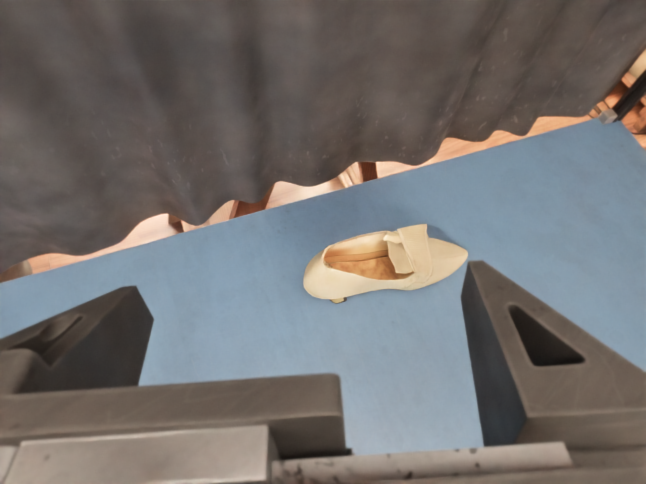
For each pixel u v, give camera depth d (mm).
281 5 433
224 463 70
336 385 75
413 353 591
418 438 545
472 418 558
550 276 654
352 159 711
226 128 538
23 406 76
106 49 392
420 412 558
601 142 776
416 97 605
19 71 392
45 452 73
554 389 97
